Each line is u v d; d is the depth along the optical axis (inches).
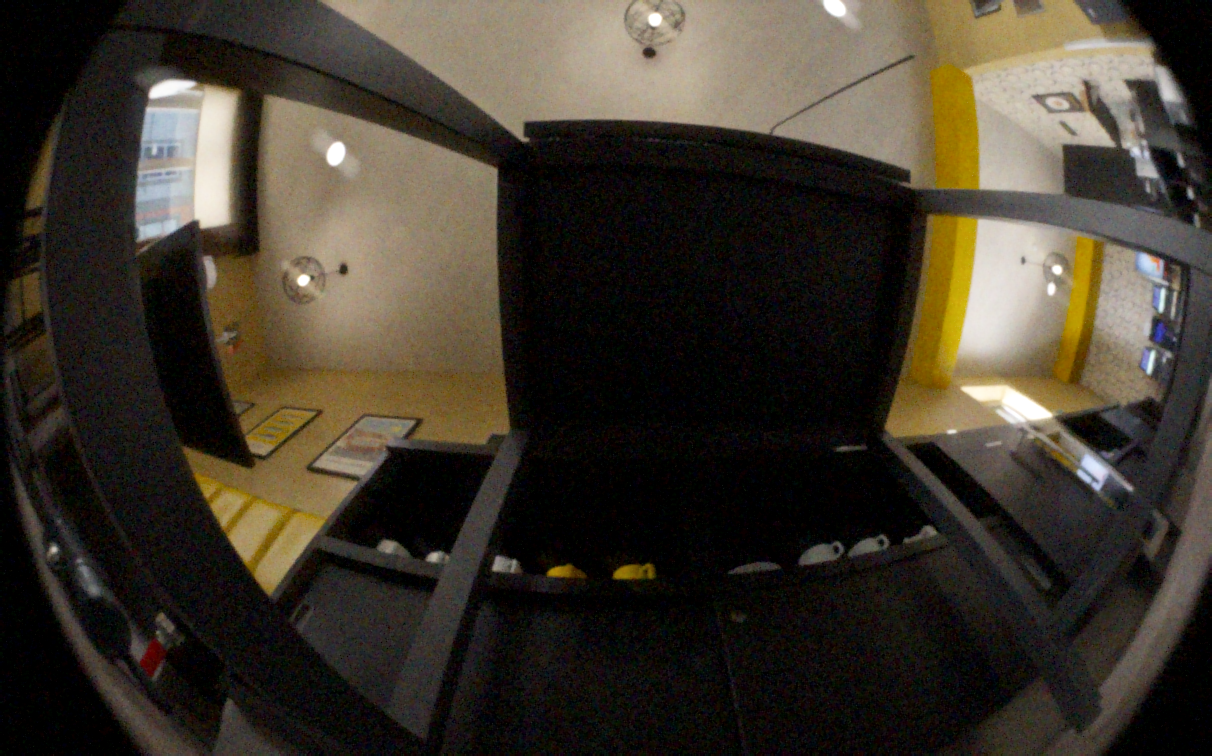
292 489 53.71
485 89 83.44
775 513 34.98
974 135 72.45
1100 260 81.01
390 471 31.35
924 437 33.55
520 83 83.36
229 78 2.96
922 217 22.79
